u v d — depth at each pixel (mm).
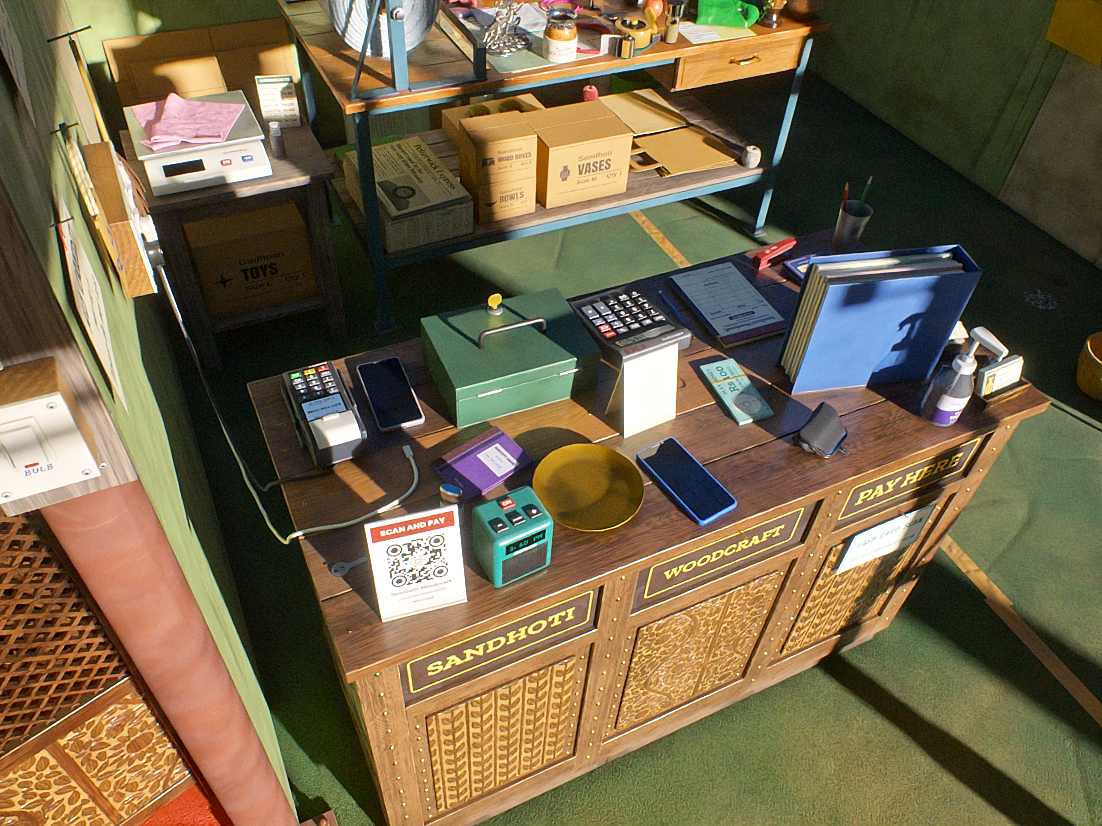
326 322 2861
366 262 3096
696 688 1789
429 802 1588
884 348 1442
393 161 2783
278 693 1970
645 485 1333
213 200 2259
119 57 3074
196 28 3133
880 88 3980
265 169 2294
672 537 1265
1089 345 2788
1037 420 2698
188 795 1809
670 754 1915
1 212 562
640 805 1837
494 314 1453
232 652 1453
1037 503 2465
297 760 1868
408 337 2829
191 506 1549
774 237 3324
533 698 1460
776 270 1730
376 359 1497
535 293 1499
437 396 1442
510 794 1723
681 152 3135
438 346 1393
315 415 1345
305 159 2387
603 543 1251
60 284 829
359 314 2897
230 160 2270
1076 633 2177
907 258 1387
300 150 2419
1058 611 2220
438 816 1650
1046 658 2124
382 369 1466
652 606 1414
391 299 2959
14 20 1163
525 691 1427
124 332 1319
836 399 1482
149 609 911
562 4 2762
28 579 1169
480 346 1390
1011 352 2918
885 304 1366
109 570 847
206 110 2387
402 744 1352
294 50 3337
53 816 1490
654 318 1577
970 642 2145
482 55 2333
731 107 4045
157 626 935
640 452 1364
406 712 1286
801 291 1410
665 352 1345
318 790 1827
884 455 1397
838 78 4197
